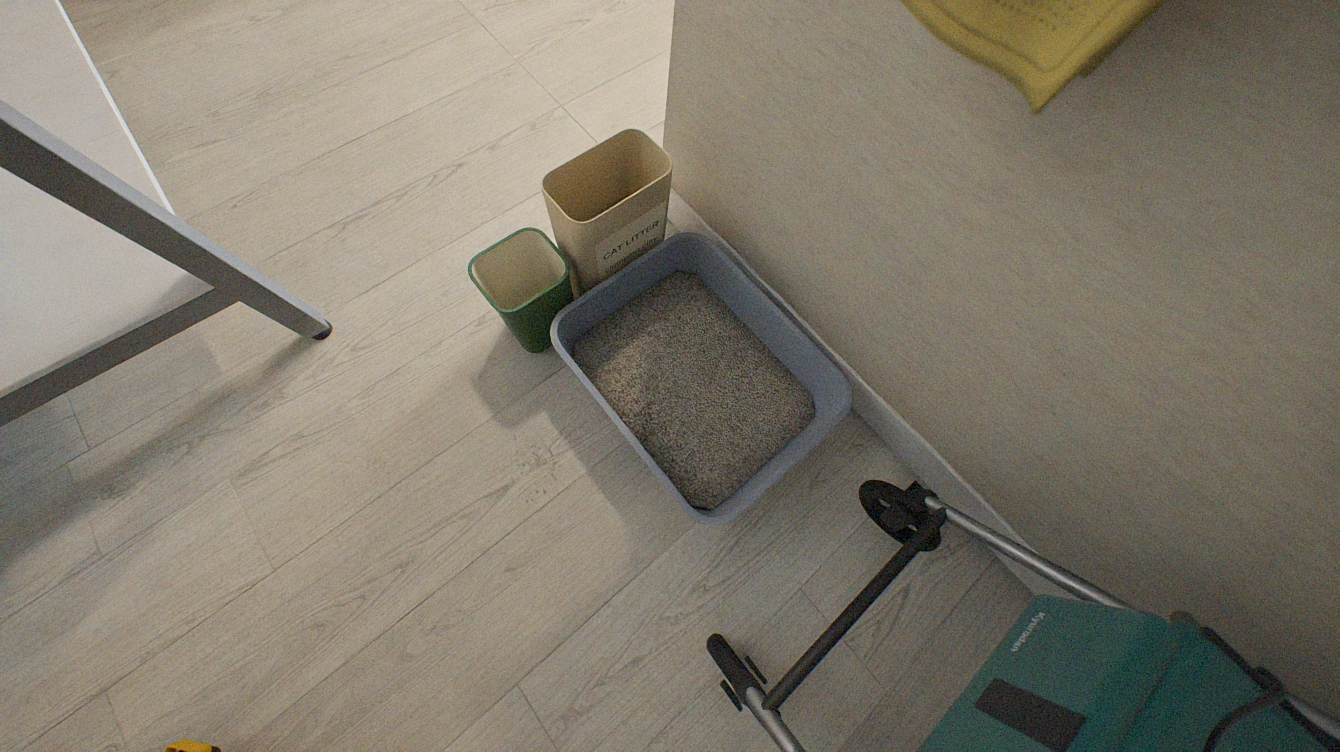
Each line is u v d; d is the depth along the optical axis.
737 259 0.883
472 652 0.705
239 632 0.699
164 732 0.651
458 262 0.950
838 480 0.829
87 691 0.664
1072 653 0.404
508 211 1.003
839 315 0.752
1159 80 0.317
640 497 0.800
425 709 0.676
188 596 0.712
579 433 0.835
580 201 0.777
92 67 0.789
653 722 0.685
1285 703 0.352
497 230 0.984
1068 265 0.433
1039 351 0.509
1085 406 0.505
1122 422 0.483
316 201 0.987
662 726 0.684
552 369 0.877
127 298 0.637
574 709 0.686
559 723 0.679
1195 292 0.370
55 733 0.645
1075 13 0.277
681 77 0.709
